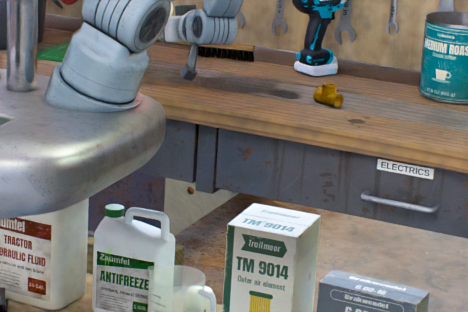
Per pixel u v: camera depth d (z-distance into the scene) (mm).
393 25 3019
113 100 2206
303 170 2655
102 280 3357
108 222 3337
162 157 2783
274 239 3083
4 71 2422
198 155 2748
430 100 2822
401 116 2690
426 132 2587
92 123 2147
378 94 2846
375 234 4647
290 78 2937
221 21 2512
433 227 2569
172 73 2922
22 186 1992
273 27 3139
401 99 2817
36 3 2268
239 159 2708
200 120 2691
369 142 2550
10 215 2032
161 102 2718
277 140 2663
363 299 3119
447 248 4556
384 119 2659
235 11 2503
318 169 2641
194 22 2534
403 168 2565
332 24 3121
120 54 2173
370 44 3094
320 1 2916
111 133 2131
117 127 2158
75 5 3398
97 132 2114
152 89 2780
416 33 3042
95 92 2192
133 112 2220
